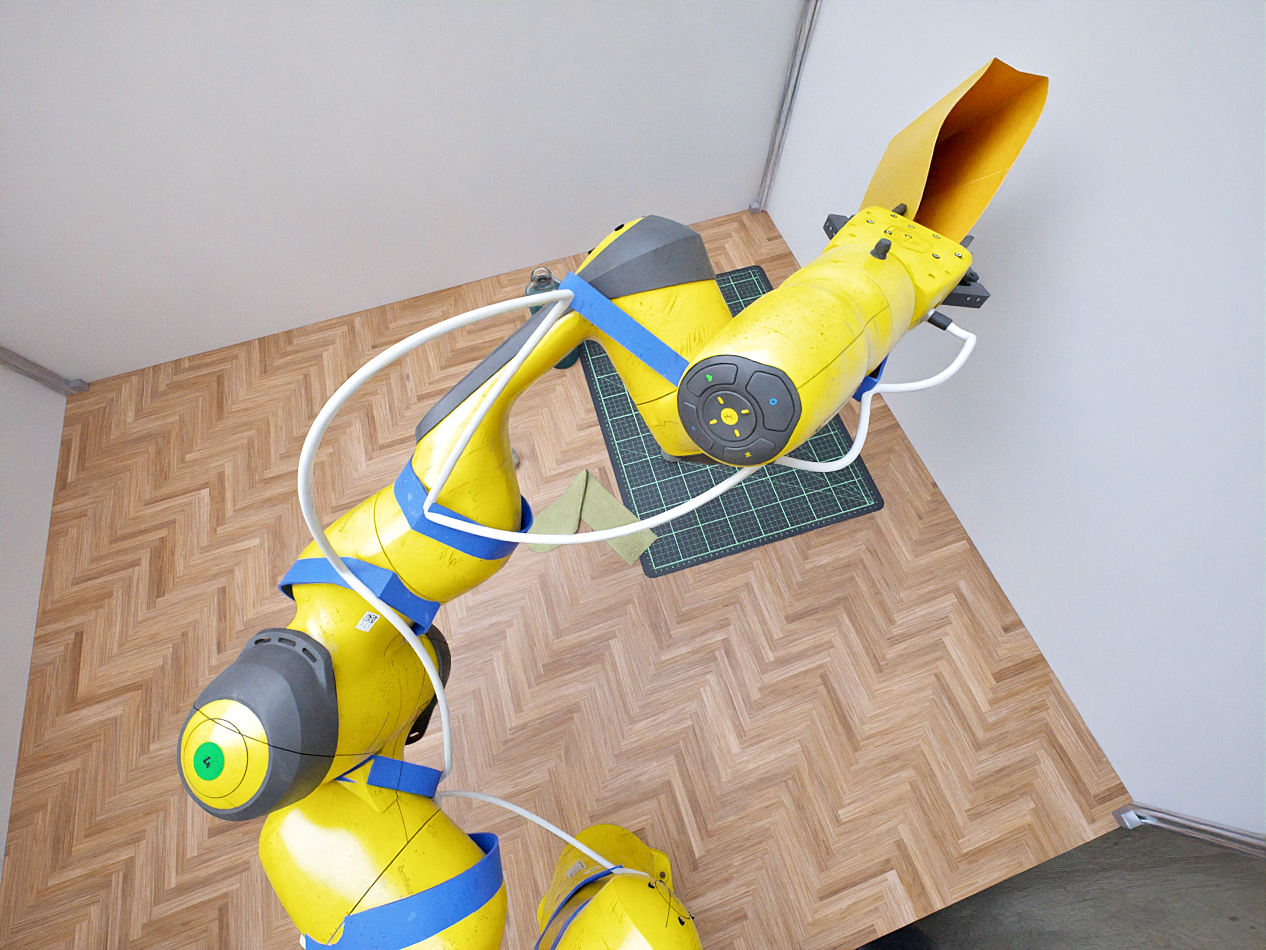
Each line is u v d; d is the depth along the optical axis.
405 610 0.362
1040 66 0.528
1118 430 0.564
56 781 0.722
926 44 0.645
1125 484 0.575
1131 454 0.559
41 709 0.760
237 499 0.891
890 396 0.931
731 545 0.843
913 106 0.692
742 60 0.855
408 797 0.402
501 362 0.343
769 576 0.824
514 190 0.929
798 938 0.641
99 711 0.758
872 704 0.747
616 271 0.312
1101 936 0.691
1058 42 0.506
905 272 0.329
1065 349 0.594
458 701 0.756
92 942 0.650
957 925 0.810
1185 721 0.592
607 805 0.701
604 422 0.939
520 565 0.837
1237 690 0.530
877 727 0.735
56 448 0.930
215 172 0.748
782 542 0.846
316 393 0.977
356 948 0.335
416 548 0.355
